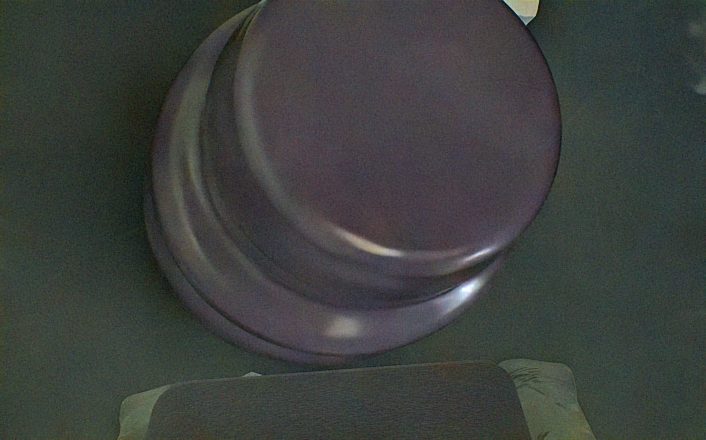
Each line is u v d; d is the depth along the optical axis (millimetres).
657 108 581
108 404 502
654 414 551
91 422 499
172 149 479
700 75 589
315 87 440
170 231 478
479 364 169
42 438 494
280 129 435
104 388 503
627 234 565
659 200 572
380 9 451
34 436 494
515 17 463
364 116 442
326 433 154
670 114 582
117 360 506
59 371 501
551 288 553
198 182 477
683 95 585
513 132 453
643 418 550
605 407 547
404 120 445
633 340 556
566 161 566
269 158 432
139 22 536
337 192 435
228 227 463
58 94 522
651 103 581
